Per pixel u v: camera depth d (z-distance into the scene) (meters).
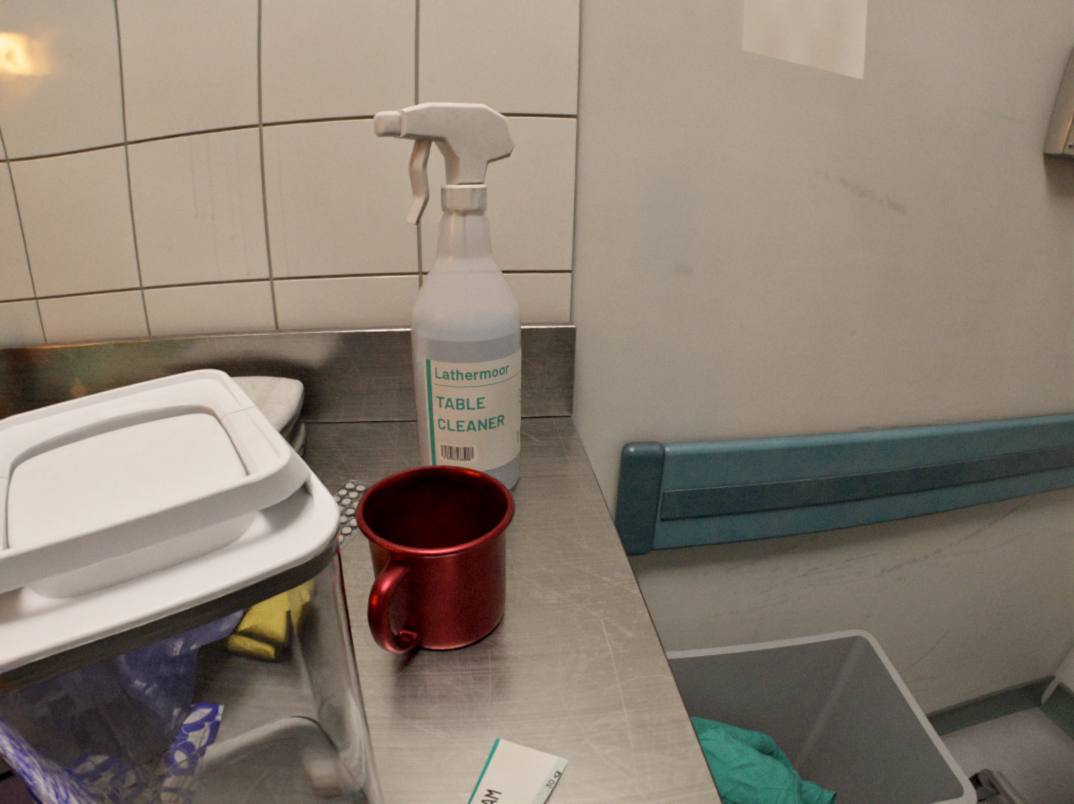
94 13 0.418
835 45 0.514
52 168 0.465
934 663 0.968
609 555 0.408
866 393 0.684
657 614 0.784
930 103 0.548
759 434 0.687
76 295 0.521
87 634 0.094
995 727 1.083
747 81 0.527
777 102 0.538
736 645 0.759
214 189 0.504
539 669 0.310
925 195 0.591
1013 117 0.561
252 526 0.134
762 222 0.586
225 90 0.469
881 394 0.688
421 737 0.263
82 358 0.531
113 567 0.107
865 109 0.547
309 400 0.582
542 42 0.490
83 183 0.477
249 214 0.518
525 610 0.355
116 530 0.103
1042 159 0.586
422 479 0.360
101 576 0.105
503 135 0.402
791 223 0.590
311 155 0.506
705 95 0.530
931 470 0.721
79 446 0.139
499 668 0.310
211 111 0.474
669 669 0.309
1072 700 1.055
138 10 0.424
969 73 0.537
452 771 0.245
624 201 0.564
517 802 0.220
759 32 0.503
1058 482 0.788
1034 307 0.670
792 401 0.675
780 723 0.817
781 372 0.658
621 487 0.669
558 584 0.378
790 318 0.632
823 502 0.712
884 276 0.625
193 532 0.116
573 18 0.484
